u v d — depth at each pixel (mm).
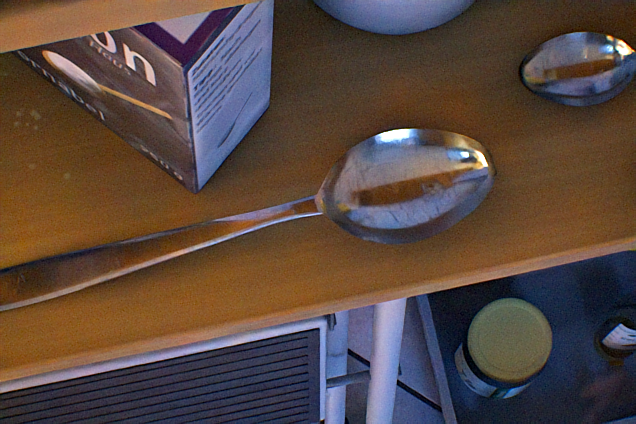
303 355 1273
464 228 648
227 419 1363
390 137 644
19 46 328
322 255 644
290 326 1230
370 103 659
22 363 630
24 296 633
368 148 644
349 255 644
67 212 644
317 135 655
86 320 634
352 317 1637
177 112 558
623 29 670
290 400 1354
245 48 558
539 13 670
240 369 1269
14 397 1223
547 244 648
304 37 664
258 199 648
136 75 553
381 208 645
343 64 662
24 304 633
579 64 663
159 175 649
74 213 644
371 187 647
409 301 1643
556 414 1617
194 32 515
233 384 1296
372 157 646
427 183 649
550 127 659
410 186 649
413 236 636
